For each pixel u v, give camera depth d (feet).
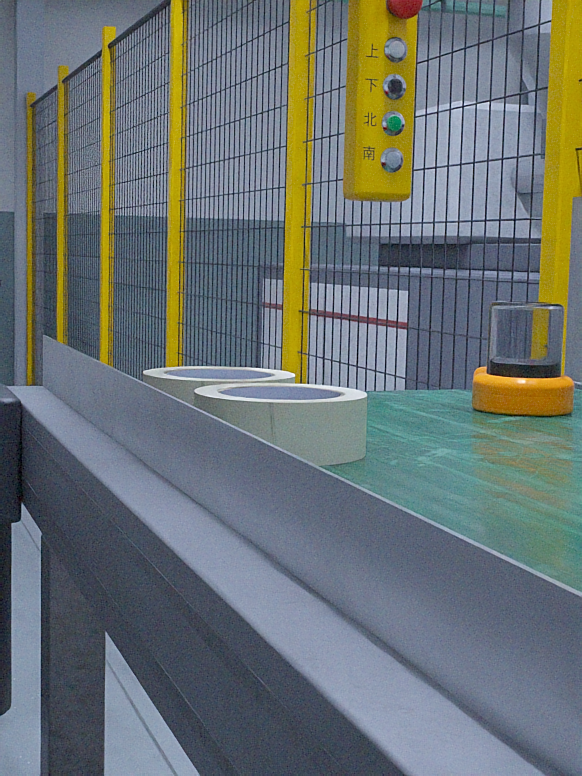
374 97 4.513
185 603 1.625
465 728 1.066
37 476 2.945
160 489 2.098
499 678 1.064
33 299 24.443
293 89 9.667
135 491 2.076
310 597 1.461
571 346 4.150
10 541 3.350
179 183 13.417
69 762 2.858
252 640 1.355
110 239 17.179
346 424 2.497
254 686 1.346
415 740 1.037
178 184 13.414
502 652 1.058
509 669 1.047
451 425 3.104
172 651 1.701
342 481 1.401
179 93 13.310
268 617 1.376
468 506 2.099
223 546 1.703
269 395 2.737
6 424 3.182
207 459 1.938
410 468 2.461
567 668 0.961
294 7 9.621
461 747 1.024
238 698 1.408
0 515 3.202
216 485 1.891
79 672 2.842
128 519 1.965
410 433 2.947
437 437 2.892
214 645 1.495
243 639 1.387
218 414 2.484
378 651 1.267
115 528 2.058
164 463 2.208
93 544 2.259
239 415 2.454
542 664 0.996
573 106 6.024
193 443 2.017
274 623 1.355
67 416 2.980
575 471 2.472
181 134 13.279
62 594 2.809
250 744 1.367
